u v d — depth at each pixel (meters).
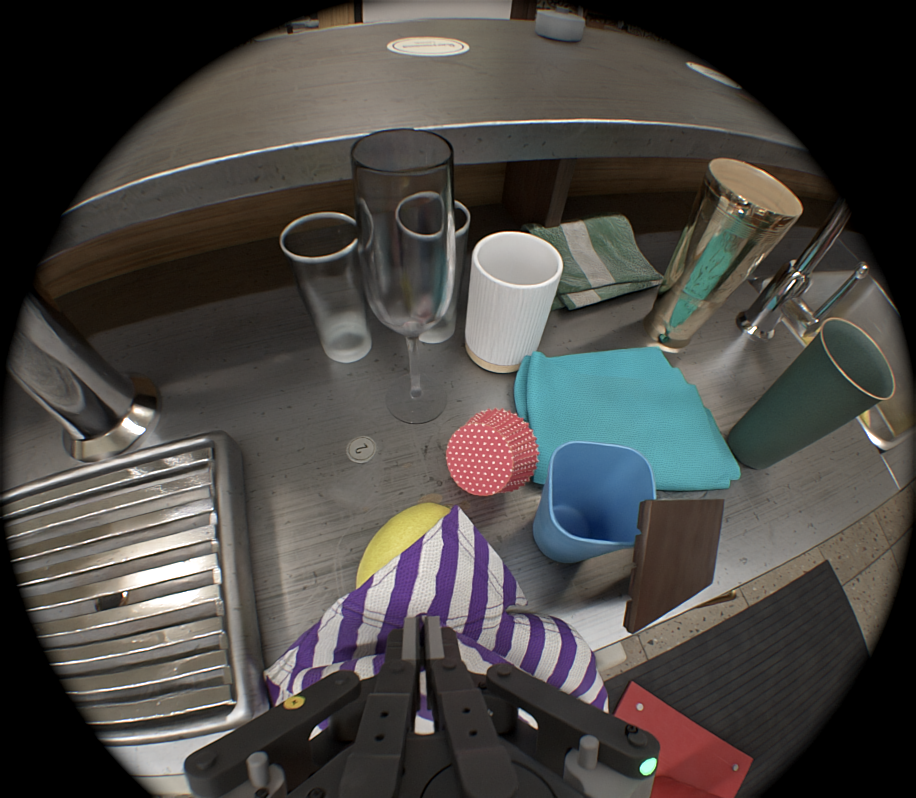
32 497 0.274
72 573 0.251
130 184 0.239
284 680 0.248
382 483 0.335
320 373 0.386
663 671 1.069
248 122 0.280
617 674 1.066
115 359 0.384
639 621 0.201
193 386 0.372
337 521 0.318
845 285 0.329
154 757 0.227
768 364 0.428
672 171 0.568
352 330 0.414
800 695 1.031
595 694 0.280
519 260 0.357
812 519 0.339
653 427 0.363
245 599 0.263
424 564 0.230
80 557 0.257
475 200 0.531
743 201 0.272
